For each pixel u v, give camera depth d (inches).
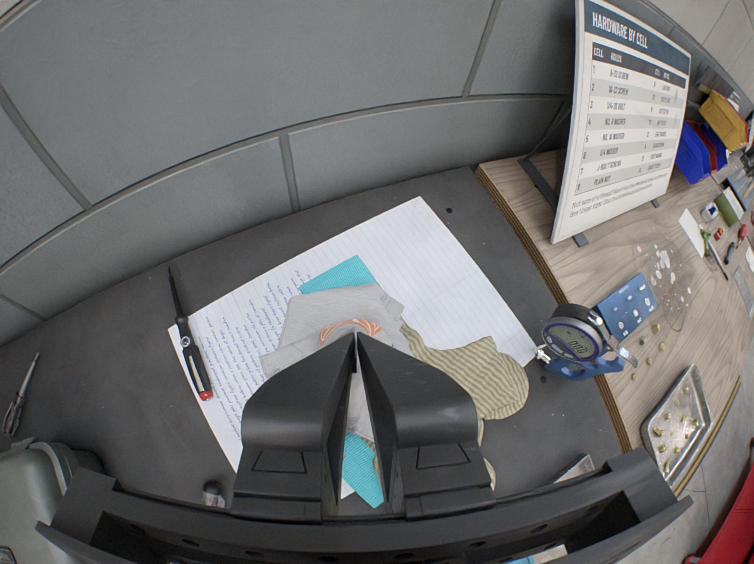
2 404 8.87
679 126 14.32
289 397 2.93
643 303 13.90
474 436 2.69
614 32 8.14
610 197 14.88
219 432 10.71
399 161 14.96
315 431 2.61
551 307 13.92
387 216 14.92
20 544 3.63
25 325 10.81
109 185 8.46
